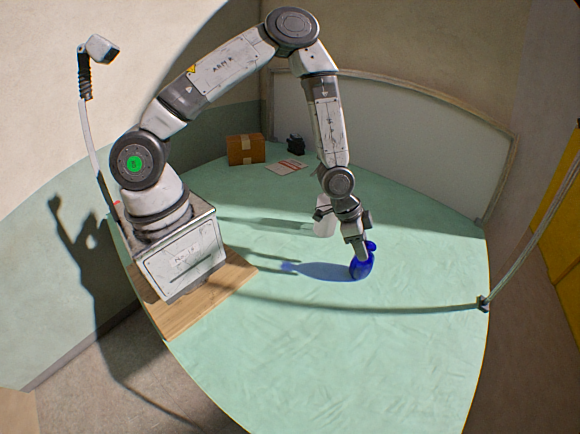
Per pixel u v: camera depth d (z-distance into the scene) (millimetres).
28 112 282
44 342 527
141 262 334
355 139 1144
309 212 848
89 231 854
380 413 272
